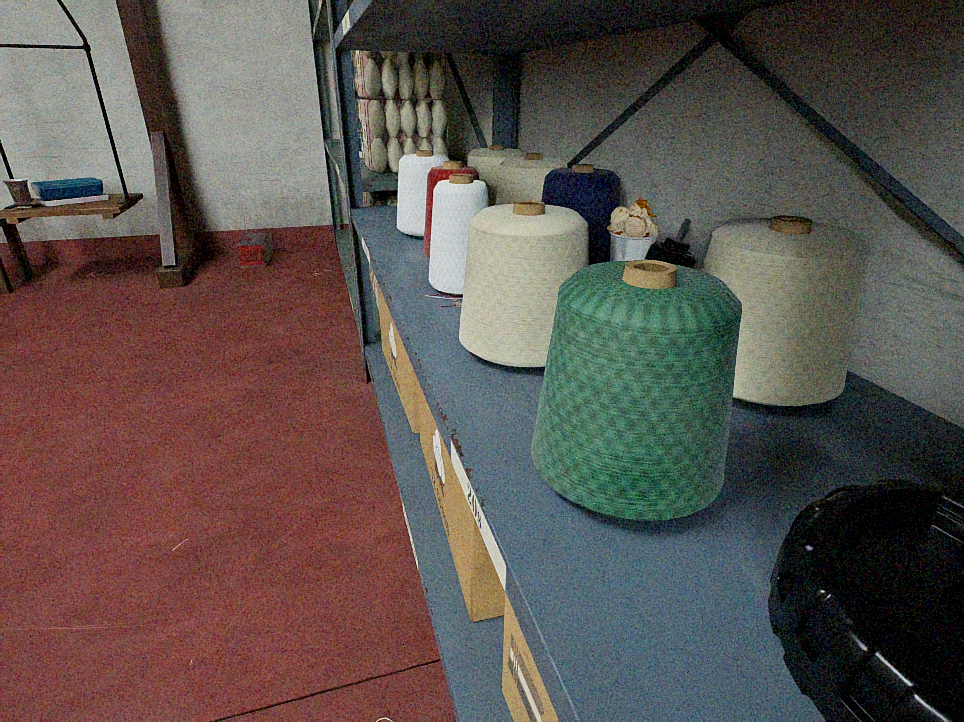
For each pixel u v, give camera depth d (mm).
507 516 391
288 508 1155
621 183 1028
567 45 1166
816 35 609
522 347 569
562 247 541
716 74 761
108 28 2484
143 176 2760
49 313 2170
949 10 483
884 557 314
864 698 243
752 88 704
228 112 2752
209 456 1319
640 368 330
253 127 2810
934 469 443
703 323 323
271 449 1346
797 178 655
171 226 2484
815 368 492
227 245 3008
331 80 2824
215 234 2967
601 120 1069
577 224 555
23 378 1674
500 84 1445
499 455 457
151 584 974
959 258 499
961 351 507
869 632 248
